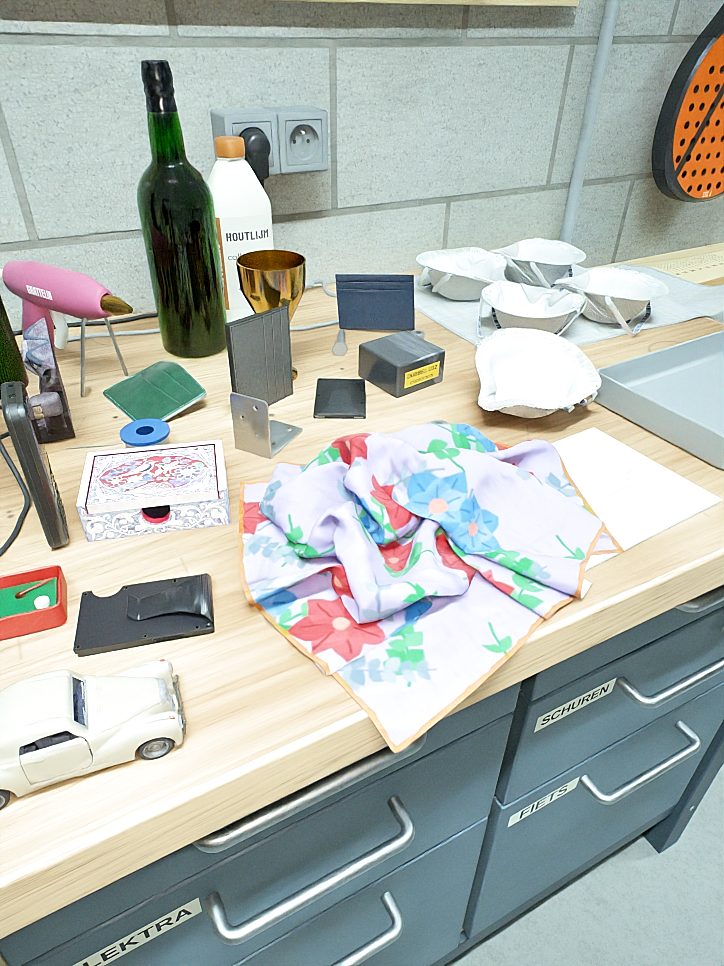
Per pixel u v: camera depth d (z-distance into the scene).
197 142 0.821
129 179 0.807
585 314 0.887
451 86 0.939
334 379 0.735
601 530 0.515
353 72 0.866
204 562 0.494
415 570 0.443
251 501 0.553
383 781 0.559
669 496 0.568
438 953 0.894
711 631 0.746
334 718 0.387
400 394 0.707
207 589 0.455
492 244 1.118
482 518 0.505
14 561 0.492
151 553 0.501
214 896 0.516
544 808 0.794
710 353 0.795
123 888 0.455
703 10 1.076
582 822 0.899
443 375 0.757
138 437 0.587
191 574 0.483
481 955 1.073
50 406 0.584
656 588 0.490
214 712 0.389
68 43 0.713
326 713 0.390
